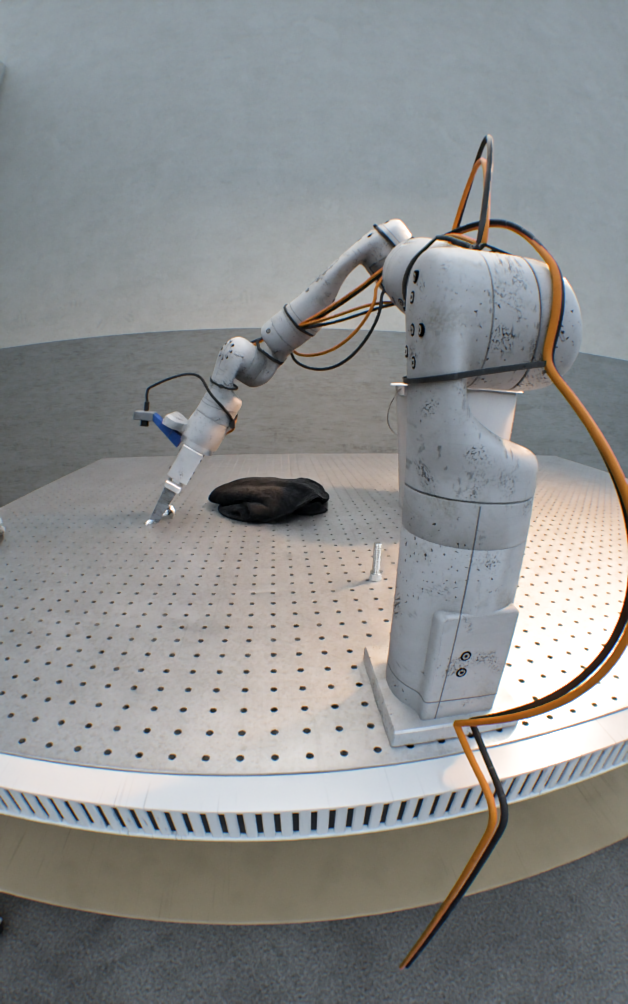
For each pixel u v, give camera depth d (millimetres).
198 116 1222
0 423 1504
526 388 235
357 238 1421
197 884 487
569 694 175
